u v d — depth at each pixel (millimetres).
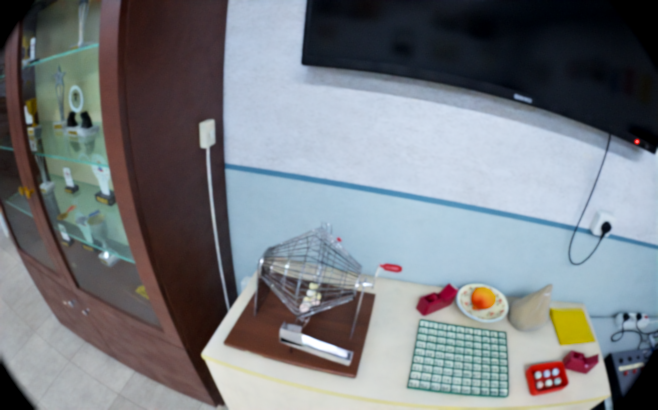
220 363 692
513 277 906
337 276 1006
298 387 662
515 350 734
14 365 967
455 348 744
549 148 690
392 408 643
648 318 800
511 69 557
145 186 610
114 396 1101
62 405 915
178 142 690
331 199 920
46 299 1191
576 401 526
